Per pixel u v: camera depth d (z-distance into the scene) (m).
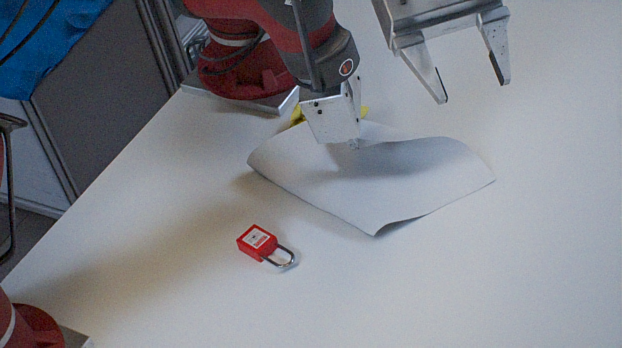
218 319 1.416
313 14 1.260
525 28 1.737
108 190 1.644
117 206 1.614
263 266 1.469
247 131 1.683
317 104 1.353
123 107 2.852
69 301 1.491
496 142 1.559
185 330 1.413
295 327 1.382
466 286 1.377
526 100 1.612
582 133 1.538
